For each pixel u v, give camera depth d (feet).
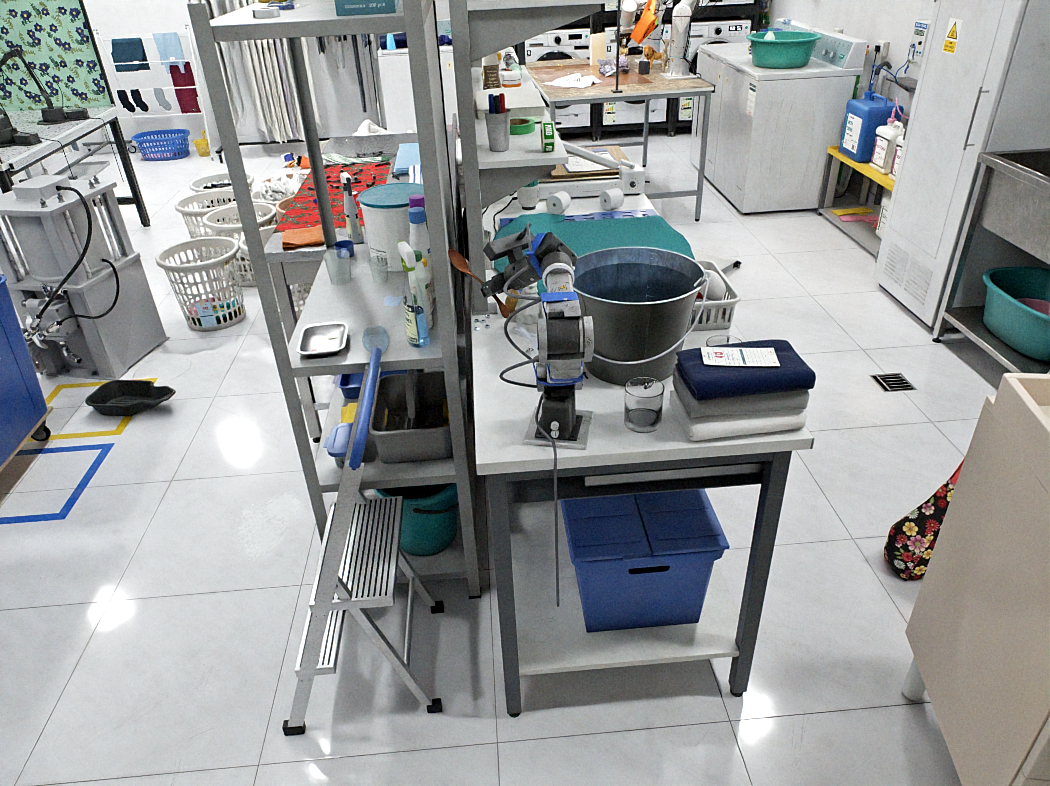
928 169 11.688
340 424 7.209
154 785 6.148
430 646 7.223
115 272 11.556
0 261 11.090
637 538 6.001
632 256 6.025
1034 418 4.475
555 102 15.157
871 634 7.135
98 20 22.619
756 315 12.867
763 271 14.426
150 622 7.618
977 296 11.712
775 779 5.981
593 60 18.094
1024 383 4.836
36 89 16.547
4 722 6.704
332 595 5.627
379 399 7.400
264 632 7.450
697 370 4.956
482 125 7.253
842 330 12.286
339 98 24.294
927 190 11.754
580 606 6.773
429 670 6.991
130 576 8.182
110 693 6.918
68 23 15.906
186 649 7.311
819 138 16.272
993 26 10.018
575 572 7.129
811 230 16.164
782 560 7.993
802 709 6.495
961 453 9.421
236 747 6.406
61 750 6.448
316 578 5.996
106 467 9.898
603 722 6.467
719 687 6.713
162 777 6.204
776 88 15.647
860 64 15.556
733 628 6.496
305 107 7.687
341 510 5.198
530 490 5.511
